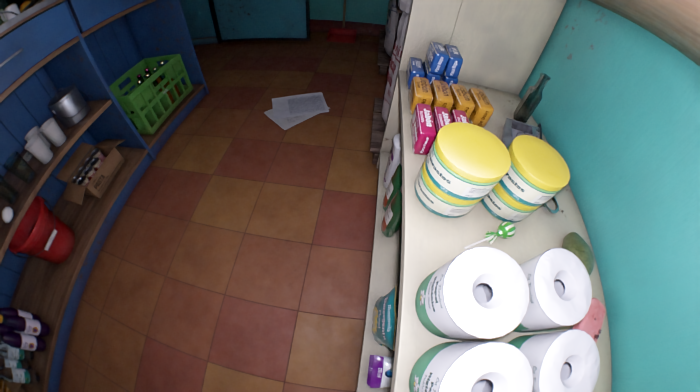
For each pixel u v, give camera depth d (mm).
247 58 1732
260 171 1028
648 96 219
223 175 1004
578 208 392
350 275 778
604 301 265
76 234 654
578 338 162
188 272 729
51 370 307
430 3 489
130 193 902
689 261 127
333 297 728
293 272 772
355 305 715
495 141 316
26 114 501
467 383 152
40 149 439
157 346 546
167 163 1028
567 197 409
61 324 440
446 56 504
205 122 1221
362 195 980
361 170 1060
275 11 1685
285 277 759
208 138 1143
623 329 203
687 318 98
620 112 289
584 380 131
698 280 103
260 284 736
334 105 1345
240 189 964
